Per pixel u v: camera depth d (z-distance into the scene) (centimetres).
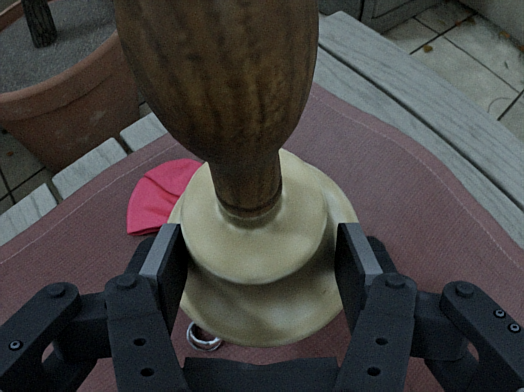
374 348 7.4
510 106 130.1
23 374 7.7
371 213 28.4
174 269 13.0
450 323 9.5
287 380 7.5
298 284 13.6
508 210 28.3
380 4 132.2
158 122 33.6
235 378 7.6
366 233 27.7
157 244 12.9
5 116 83.8
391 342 7.6
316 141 31.8
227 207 10.3
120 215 29.1
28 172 121.2
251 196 9.3
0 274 26.9
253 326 15.3
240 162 6.6
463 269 26.0
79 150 105.7
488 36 151.4
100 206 29.5
